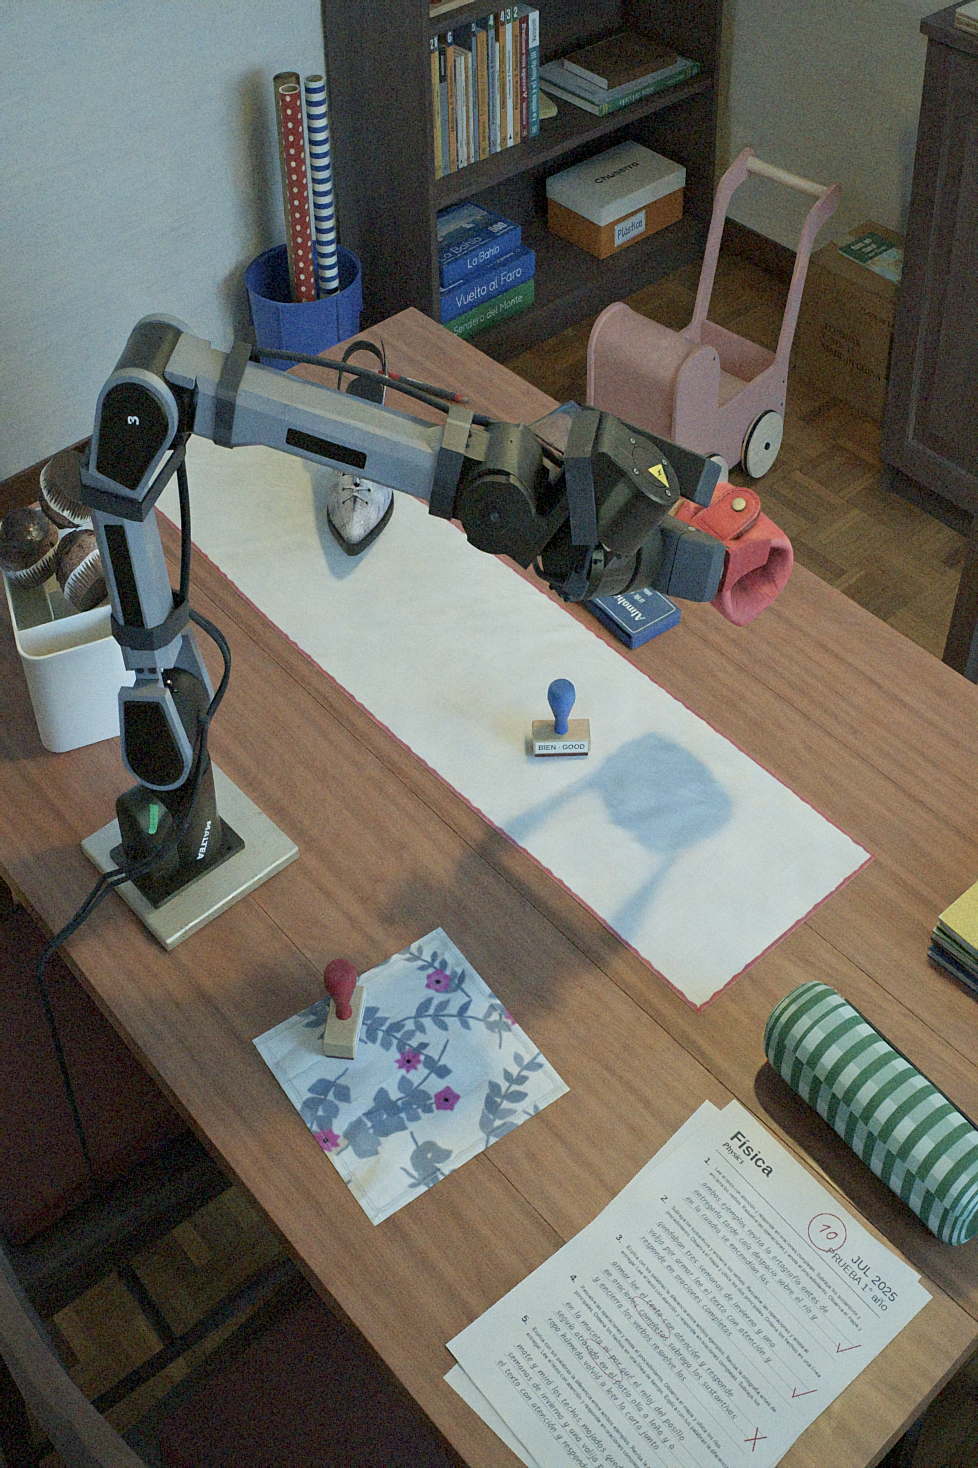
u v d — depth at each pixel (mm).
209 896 1435
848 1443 1090
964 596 1843
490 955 1398
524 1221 1220
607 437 1178
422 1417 1126
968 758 1546
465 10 3055
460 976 1382
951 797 1511
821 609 1704
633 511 1181
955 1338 1140
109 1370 1975
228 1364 1476
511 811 1514
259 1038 1342
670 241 3728
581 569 1214
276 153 3298
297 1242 1211
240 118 3201
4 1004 1733
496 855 1477
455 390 2009
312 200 3413
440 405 1206
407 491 1205
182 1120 1637
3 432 3131
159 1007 1367
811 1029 1256
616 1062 1318
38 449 3204
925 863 1456
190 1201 1661
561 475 1222
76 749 1586
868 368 3327
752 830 1489
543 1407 1116
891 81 3324
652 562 1270
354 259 3321
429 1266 1195
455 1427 1108
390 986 1377
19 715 1622
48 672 1525
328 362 1203
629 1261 1193
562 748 1552
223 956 1404
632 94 3489
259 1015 1359
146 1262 2080
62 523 1641
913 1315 1153
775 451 3238
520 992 1370
